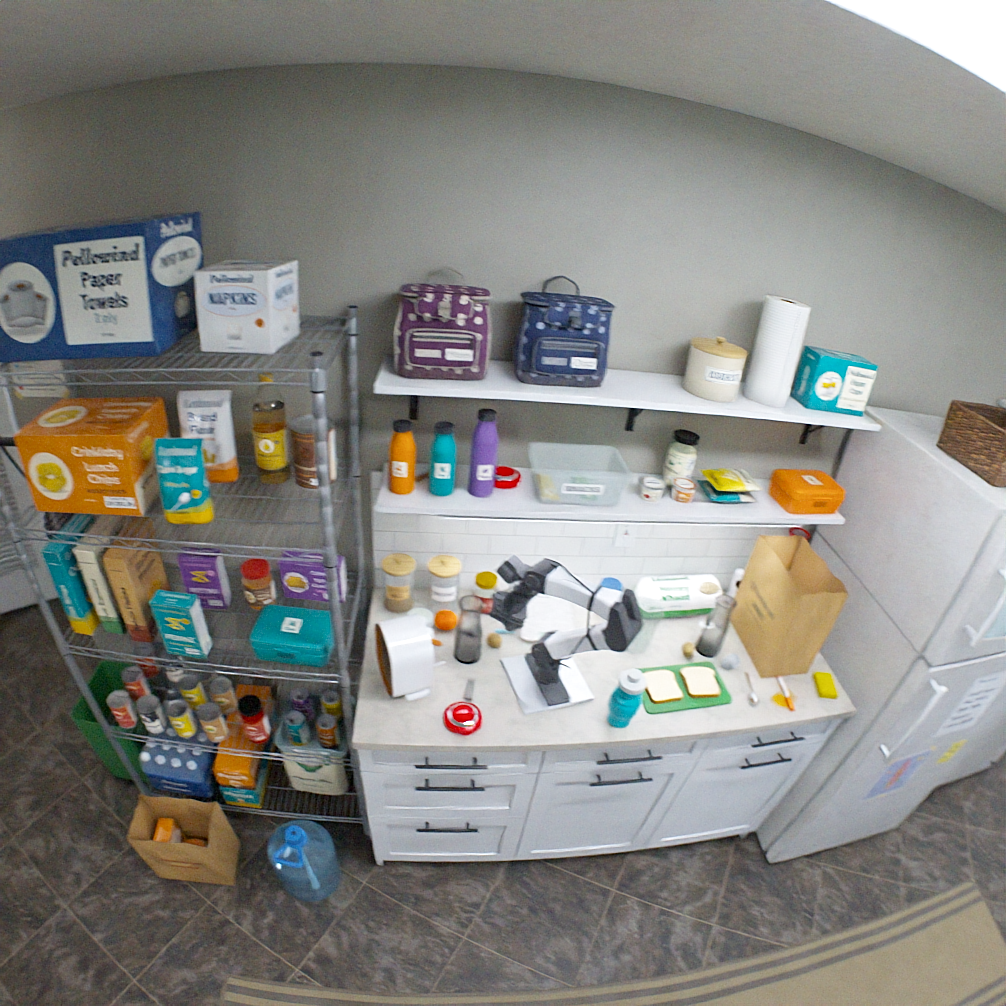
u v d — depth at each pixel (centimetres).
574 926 162.4
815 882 171.5
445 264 136.6
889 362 156.2
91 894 142.5
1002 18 25.4
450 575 166.3
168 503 119.0
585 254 137.3
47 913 130.0
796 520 154.0
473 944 155.0
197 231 115.5
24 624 249.5
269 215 126.4
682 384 145.5
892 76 60.1
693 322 147.7
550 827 166.2
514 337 147.3
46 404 144.0
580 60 97.2
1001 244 135.6
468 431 159.9
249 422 153.5
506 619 149.4
